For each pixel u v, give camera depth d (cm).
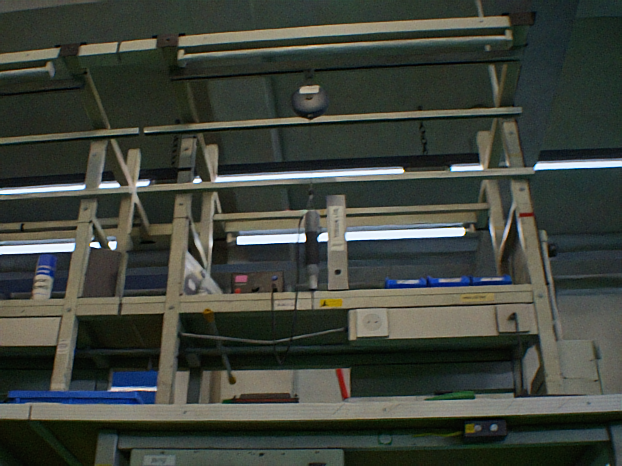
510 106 239.6
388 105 461.4
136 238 315.7
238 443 154.6
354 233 300.7
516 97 362.5
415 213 271.2
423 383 237.3
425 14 363.4
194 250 258.8
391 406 147.0
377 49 218.0
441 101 455.4
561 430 145.5
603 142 475.6
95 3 368.7
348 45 218.6
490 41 212.5
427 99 454.8
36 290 237.6
